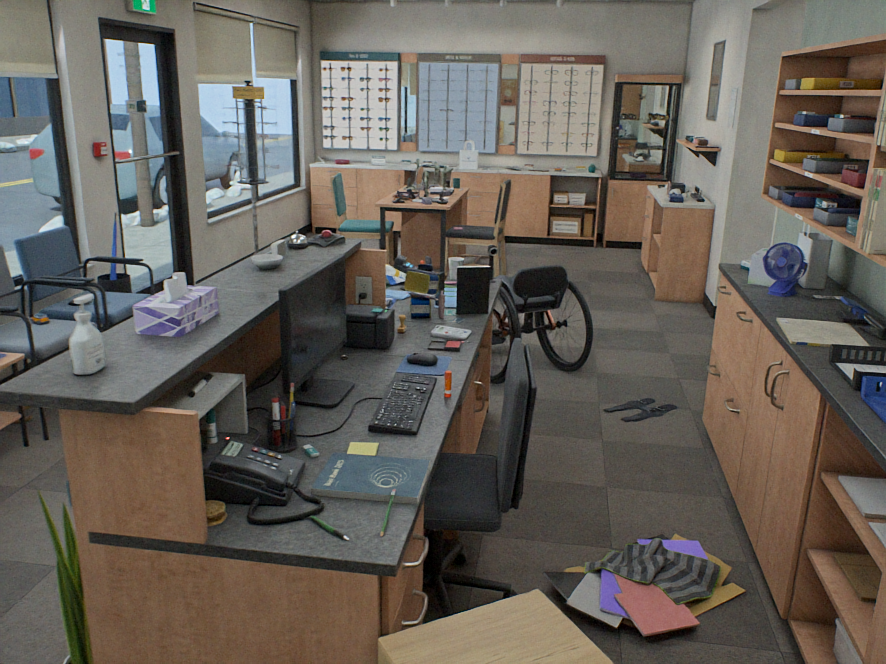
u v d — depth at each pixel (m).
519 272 4.495
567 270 7.718
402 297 3.664
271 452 2.005
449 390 2.504
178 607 1.746
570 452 3.834
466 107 8.910
